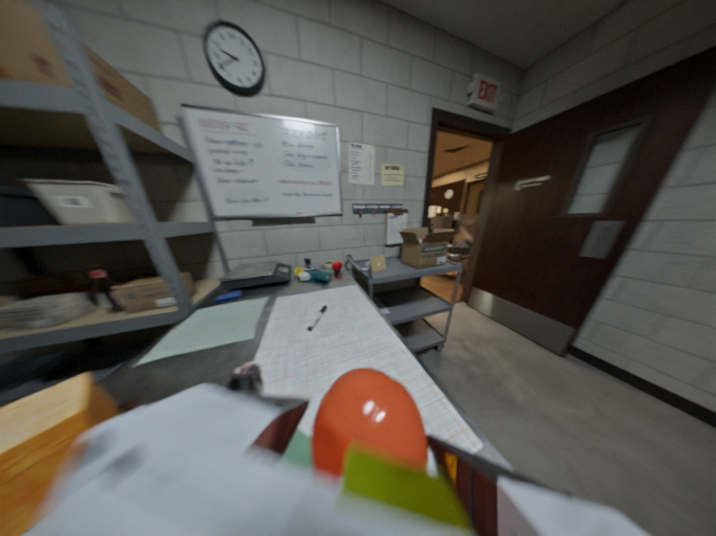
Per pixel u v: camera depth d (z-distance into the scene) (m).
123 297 0.611
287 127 0.922
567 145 1.109
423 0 0.881
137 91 0.614
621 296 1.034
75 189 0.478
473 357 1.328
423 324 1.567
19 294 0.645
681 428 0.807
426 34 1.008
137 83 0.694
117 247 0.845
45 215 0.555
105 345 0.935
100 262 0.839
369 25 0.900
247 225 1.026
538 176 1.280
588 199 1.115
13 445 0.151
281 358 0.384
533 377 1.131
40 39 0.376
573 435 0.812
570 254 1.165
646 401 0.938
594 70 1.009
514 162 1.424
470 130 1.370
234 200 0.949
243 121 0.849
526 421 0.885
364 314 0.558
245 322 0.529
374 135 1.104
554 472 0.695
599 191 1.065
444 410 0.266
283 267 1.013
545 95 1.235
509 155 1.453
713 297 0.773
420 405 0.276
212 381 0.329
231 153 0.875
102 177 0.747
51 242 0.470
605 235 1.003
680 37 0.760
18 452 0.152
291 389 0.310
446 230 1.196
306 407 0.106
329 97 0.952
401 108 1.105
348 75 0.945
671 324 0.884
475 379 1.143
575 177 1.092
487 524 0.052
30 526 0.159
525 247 1.429
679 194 0.820
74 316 0.601
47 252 0.759
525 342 1.455
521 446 0.786
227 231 0.999
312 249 1.217
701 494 0.608
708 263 0.775
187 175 0.852
